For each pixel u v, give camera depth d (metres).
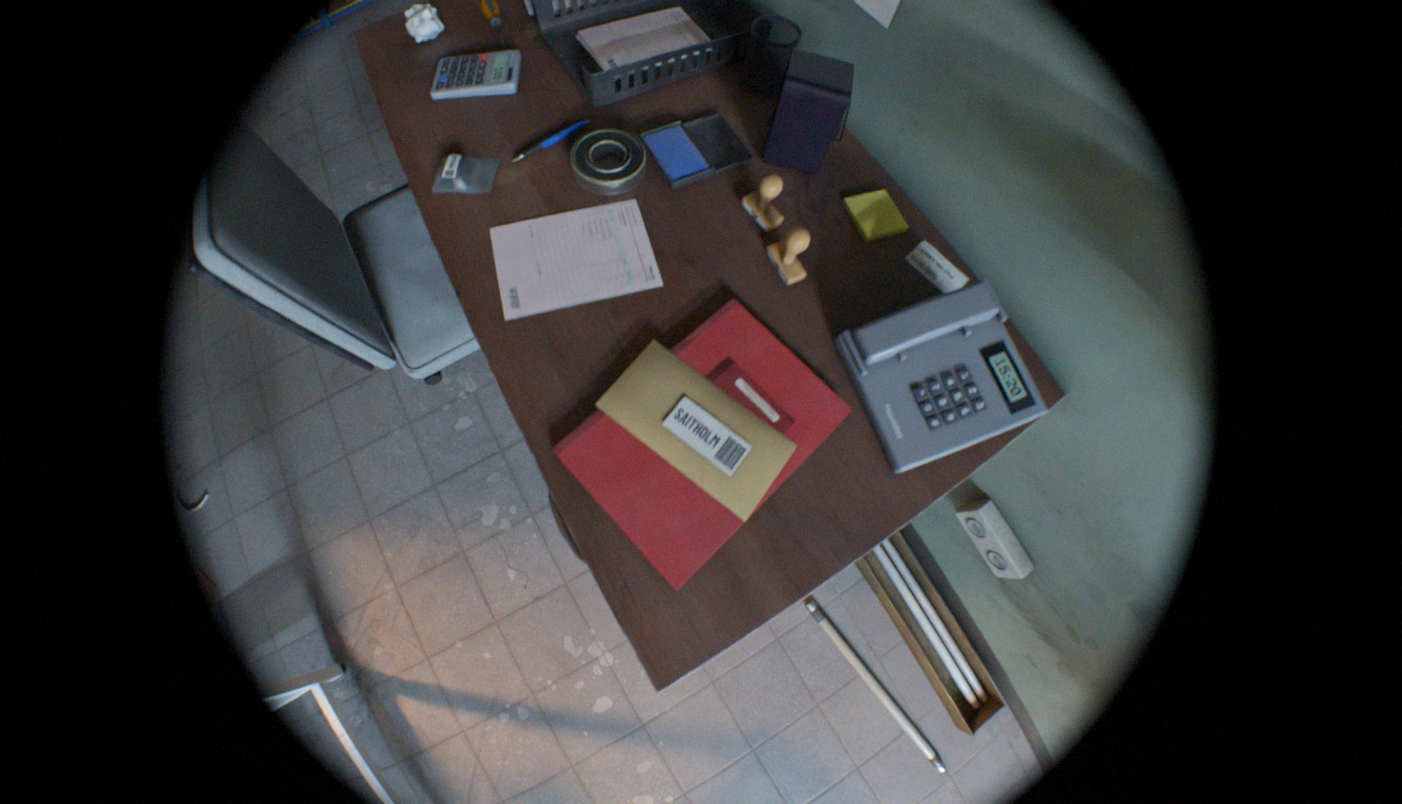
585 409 0.551
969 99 0.541
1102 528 0.647
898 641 1.166
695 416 0.536
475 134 0.680
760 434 0.537
